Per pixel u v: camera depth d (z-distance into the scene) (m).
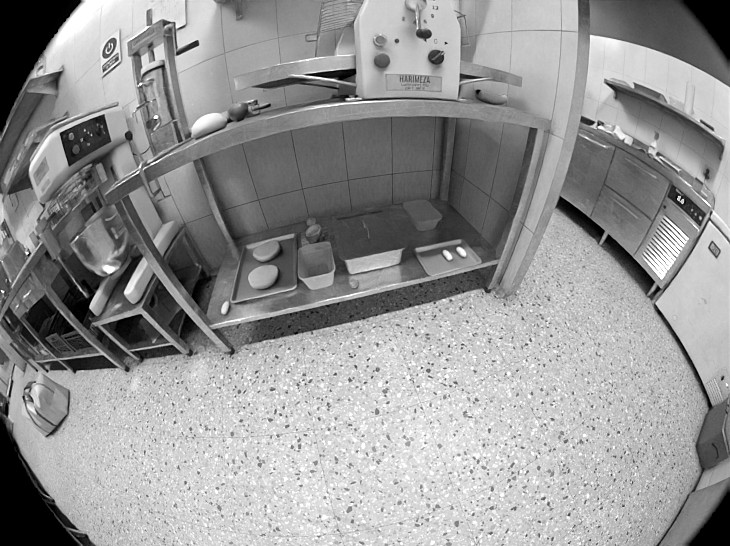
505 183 0.904
